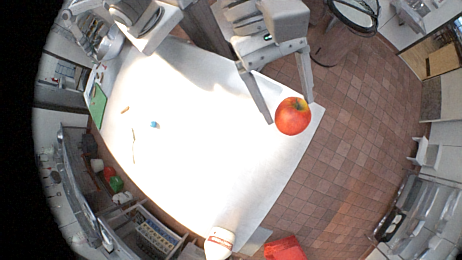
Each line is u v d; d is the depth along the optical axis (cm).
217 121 47.1
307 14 6.1
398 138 136.6
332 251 126.3
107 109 47.3
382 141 136.2
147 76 48.2
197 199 45.2
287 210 131.7
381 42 145.2
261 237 128.4
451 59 70.7
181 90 47.7
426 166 103.1
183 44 49.1
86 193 51.1
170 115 47.1
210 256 28.4
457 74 55.3
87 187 56.4
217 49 70.7
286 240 123.1
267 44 13.6
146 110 47.3
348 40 85.4
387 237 106.1
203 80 48.0
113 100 47.6
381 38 138.8
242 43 12.7
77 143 96.9
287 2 6.0
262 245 128.1
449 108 74.2
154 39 26.8
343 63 141.9
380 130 137.0
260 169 46.3
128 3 13.2
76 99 97.7
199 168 46.0
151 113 47.2
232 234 43.1
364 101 139.2
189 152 46.3
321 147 135.9
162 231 105.8
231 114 47.2
